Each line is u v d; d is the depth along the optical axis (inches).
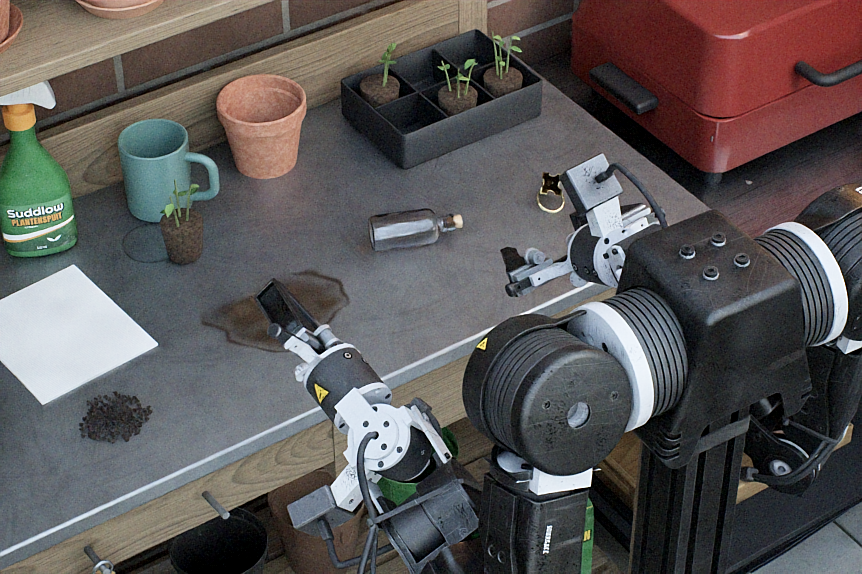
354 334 77.06
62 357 75.90
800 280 58.18
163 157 80.43
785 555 112.63
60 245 80.81
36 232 80.00
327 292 79.09
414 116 87.85
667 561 64.82
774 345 57.60
